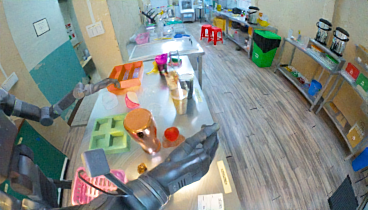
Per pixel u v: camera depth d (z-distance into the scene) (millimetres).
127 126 389
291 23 1929
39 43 1058
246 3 3241
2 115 206
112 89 851
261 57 2346
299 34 1701
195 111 665
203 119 625
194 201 371
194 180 198
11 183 154
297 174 973
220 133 1517
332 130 1195
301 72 2060
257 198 923
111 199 119
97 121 617
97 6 778
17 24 563
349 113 970
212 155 220
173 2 6098
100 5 781
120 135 578
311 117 1460
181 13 5414
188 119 633
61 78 1625
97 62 1136
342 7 609
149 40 1762
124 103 751
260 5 2681
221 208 341
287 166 1075
